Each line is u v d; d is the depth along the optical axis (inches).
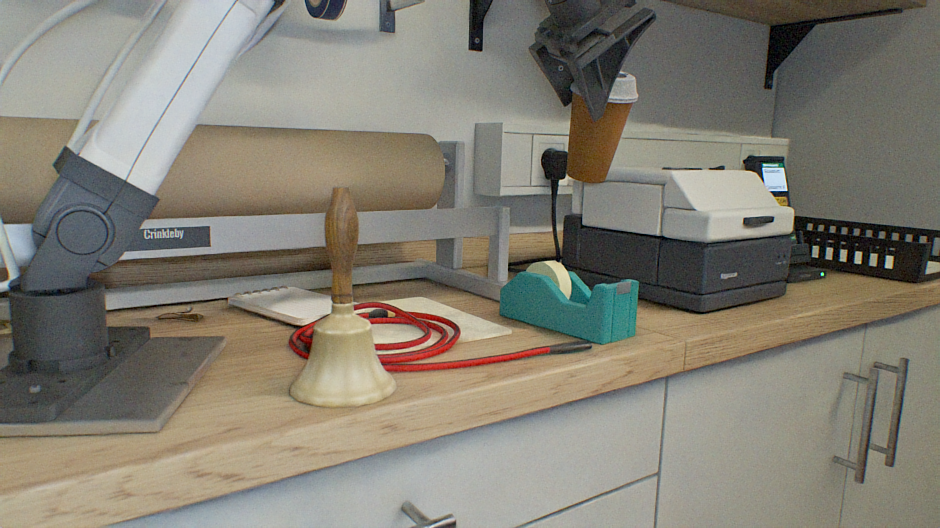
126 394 18.92
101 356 20.16
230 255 33.81
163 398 18.70
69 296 19.26
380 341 25.62
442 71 40.00
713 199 32.69
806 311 33.14
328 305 29.63
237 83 33.31
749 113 58.56
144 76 19.50
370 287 36.01
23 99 28.38
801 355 34.66
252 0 20.25
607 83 28.34
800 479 36.76
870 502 42.85
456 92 40.80
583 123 29.92
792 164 59.45
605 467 26.84
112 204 19.31
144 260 31.53
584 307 26.88
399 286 36.47
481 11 39.98
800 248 42.54
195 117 20.42
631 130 46.24
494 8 41.45
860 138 54.66
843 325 35.16
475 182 42.30
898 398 38.90
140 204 19.60
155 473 15.90
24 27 28.01
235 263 34.02
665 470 29.26
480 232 32.20
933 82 50.16
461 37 40.40
